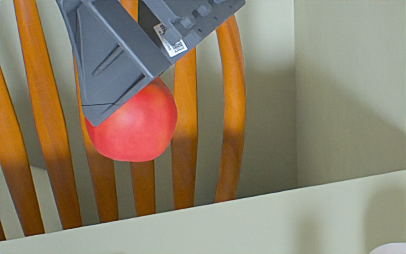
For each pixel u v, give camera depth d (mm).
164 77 1570
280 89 1646
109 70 550
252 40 1572
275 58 1605
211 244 838
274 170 1750
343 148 1369
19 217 1140
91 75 557
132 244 838
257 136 1693
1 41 1455
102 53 545
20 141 1097
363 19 1154
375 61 1132
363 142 1250
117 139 581
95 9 511
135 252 830
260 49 1587
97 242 840
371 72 1157
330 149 1455
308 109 1571
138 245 837
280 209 874
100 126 580
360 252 830
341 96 1329
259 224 858
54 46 1483
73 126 1579
